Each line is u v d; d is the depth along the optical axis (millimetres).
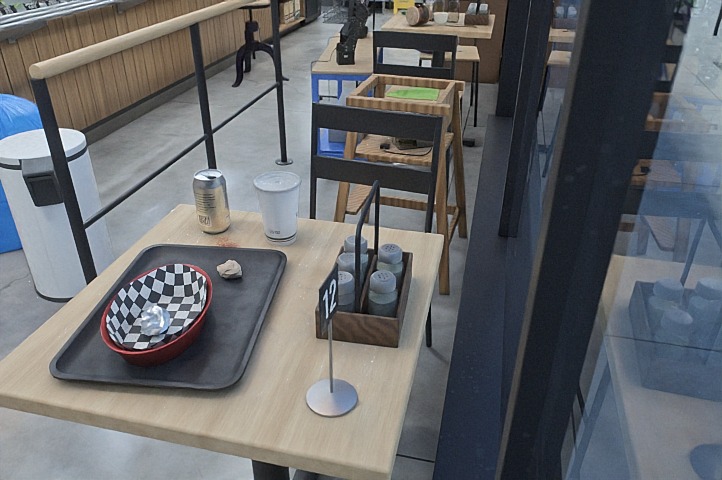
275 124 4080
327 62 3167
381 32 2709
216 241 1174
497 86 4956
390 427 759
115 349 812
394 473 1584
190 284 992
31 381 829
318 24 7462
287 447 730
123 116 4016
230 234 1199
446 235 2204
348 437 744
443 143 2073
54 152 1631
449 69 2724
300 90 4824
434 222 2834
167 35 4332
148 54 4128
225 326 934
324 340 909
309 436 745
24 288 2335
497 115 2508
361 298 921
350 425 761
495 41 4849
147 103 4273
